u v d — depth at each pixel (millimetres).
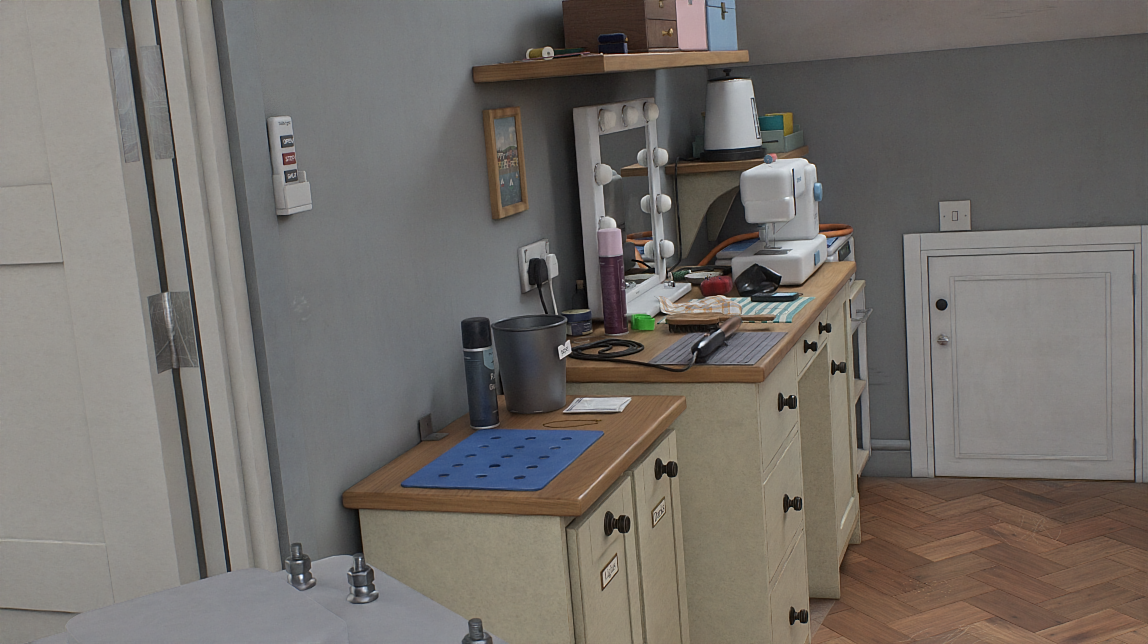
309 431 1857
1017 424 3948
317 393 1879
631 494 2105
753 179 3117
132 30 1739
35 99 1681
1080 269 3804
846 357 3416
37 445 1789
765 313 2807
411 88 2170
